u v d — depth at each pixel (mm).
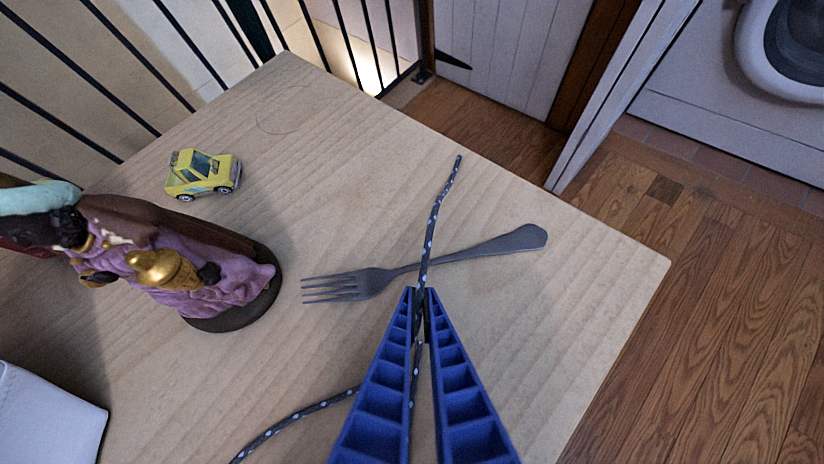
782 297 738
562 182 873
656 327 742
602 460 641
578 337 161
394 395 77
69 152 1227
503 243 187
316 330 180
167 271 114
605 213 894
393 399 78
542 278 177
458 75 1175
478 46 1017
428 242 138
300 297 190
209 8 1300
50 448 151
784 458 608
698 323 735
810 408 638
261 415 162
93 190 258
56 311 208
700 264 796
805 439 617
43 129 1136
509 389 154
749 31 678
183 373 178
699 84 843
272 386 168
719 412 653
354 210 215
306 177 235
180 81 1372
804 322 709
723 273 779
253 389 169
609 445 651
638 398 682
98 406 175
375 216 211
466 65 1109
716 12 722
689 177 914
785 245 792
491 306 173
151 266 112
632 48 521
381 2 1192
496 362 160
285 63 308
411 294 135
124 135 1331
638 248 178
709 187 891
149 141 1413
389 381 89
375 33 1353
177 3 1215
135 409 172
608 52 768
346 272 194
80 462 156
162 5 553
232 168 236
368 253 199
